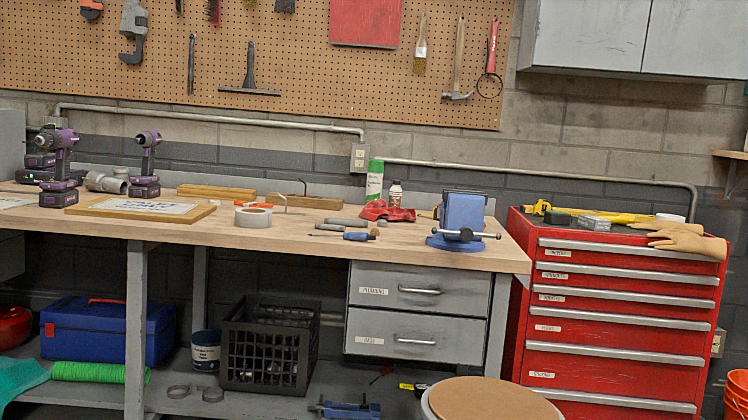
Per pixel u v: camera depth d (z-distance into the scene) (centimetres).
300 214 221.8
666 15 211.0
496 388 159.7
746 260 254.1
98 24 247.5
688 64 213.4
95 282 268.4
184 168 258.1
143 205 205.3
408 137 251.8
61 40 249.3
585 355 218.7
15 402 250.8
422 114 247.8
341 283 263.6
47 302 270.9
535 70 233.7
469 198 172.3
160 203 211.3
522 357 220.6
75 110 256.0
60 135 196.3
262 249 183.5
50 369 237.2
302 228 199.3
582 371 219.7
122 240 264.6
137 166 258.9
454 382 161.1
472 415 144.4
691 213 249.6
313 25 243.8
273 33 245.0
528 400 154.5
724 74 213.4
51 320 240.3
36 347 255.5
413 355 190.2
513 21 242.3
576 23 212.7
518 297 221.7
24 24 248.9
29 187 233.2
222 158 256.7
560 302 215.8
